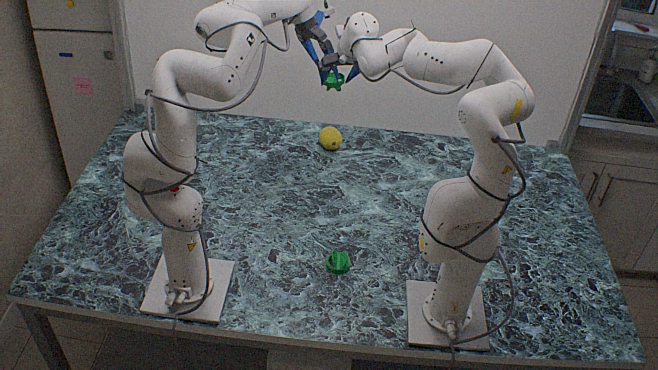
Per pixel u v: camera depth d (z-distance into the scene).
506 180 1.044
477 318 1.345
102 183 1.681
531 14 1.698
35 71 2.262
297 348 1.329
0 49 1.980
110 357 1.921
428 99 1.926
